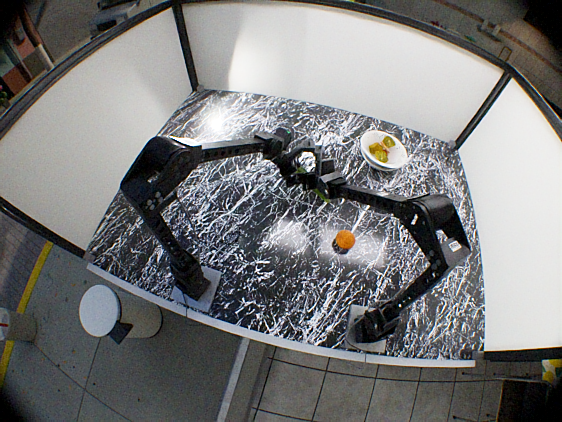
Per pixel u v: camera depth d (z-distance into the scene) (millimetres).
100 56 628
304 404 1255
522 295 541
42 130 507
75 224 756
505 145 759
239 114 1256
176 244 522
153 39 863
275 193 993
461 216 957
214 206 957
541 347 378
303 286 805
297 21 895
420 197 360
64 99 554
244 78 1277
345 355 686
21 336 1118
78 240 784
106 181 897
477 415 1046
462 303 749
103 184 882
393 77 1011
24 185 487
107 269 803
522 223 621
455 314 730
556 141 453
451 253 310
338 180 702
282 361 1411
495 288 701
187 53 1130
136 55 810
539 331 411
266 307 767
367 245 883
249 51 1103
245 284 805
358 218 941
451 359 641
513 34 1658
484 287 773
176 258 552
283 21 909
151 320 1348
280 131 761
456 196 1016
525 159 627
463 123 1060
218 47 1107
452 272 819
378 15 732
